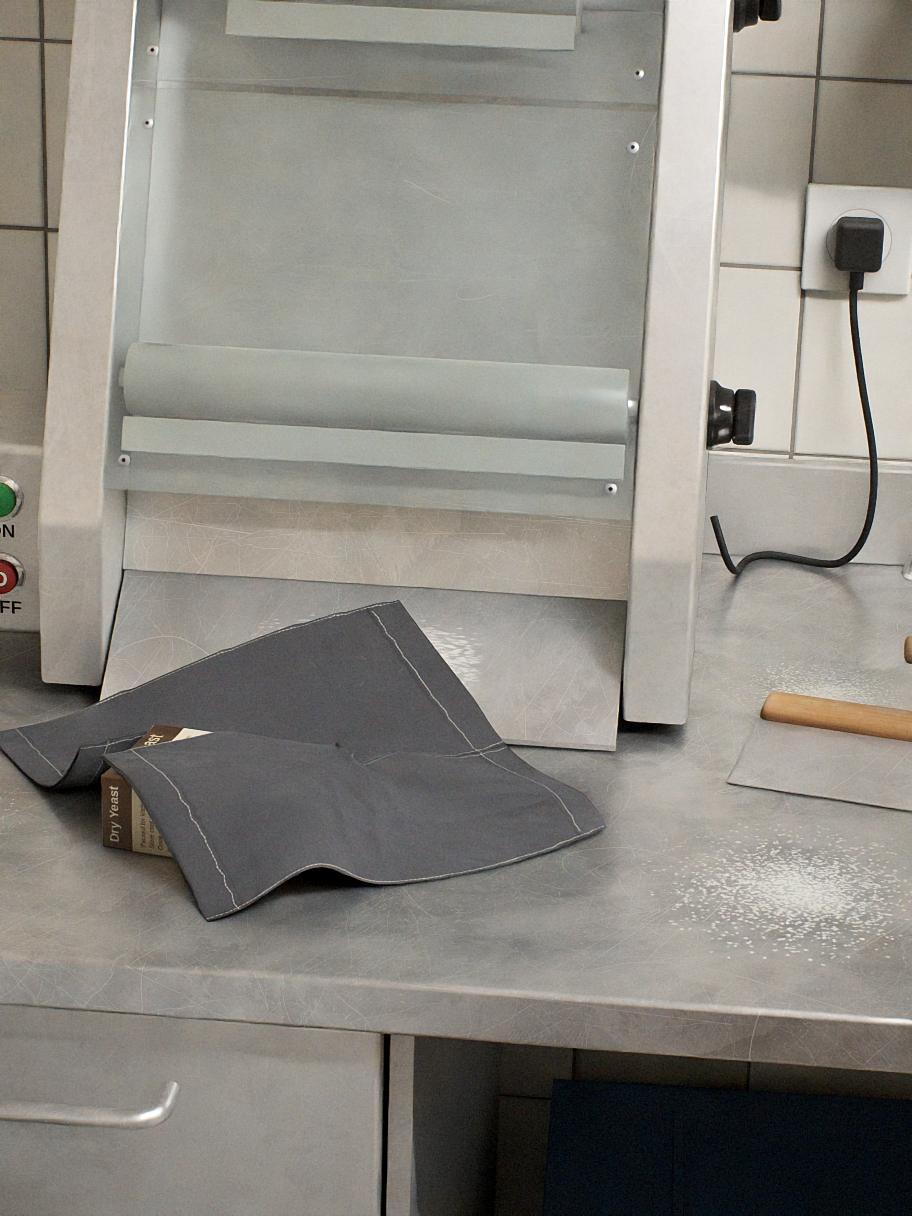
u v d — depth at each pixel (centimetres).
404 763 202.1
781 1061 175.8
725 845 195.1
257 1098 182.0
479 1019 176.9
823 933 183.9
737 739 211.1
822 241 237.0
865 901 188.1
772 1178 242.7
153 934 181.4
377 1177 183.3
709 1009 175.1
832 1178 242.9
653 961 180.0
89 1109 178.9
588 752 208.3
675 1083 265.4
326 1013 177.8
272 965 178.2
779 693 213.3
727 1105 253.1
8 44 239.2
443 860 190.9
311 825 186.4
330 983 177.1
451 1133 213.4
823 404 242.6
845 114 234.3
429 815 195.4
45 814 196.6
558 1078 266.4
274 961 178.6
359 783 193.0
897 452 243.3
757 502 243.9
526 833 194.5
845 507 243.3
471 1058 227.5
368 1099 181.2
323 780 190.7
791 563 244.5
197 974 177.7
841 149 235.3
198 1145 183.5
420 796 197.3
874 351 240.6
